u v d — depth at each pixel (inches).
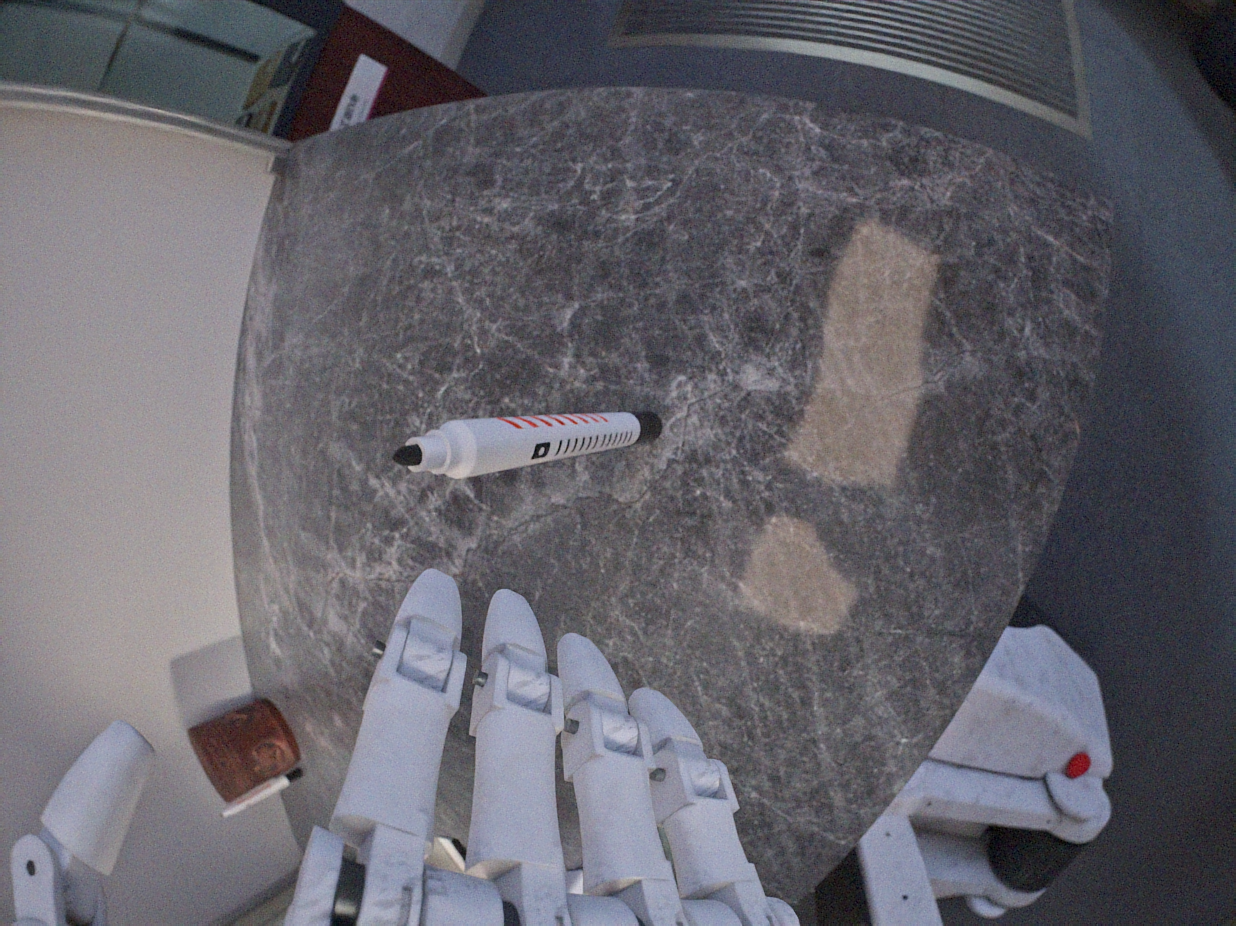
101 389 11.17
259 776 16.78
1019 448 6.95
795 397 8.57
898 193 7.29
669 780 3.34
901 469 7.92
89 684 11.15
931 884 17.05
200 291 14.31
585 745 3.19
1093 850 23.49
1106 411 24.85
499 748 2.67
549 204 10.13
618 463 10.11
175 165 10.81
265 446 16.29
